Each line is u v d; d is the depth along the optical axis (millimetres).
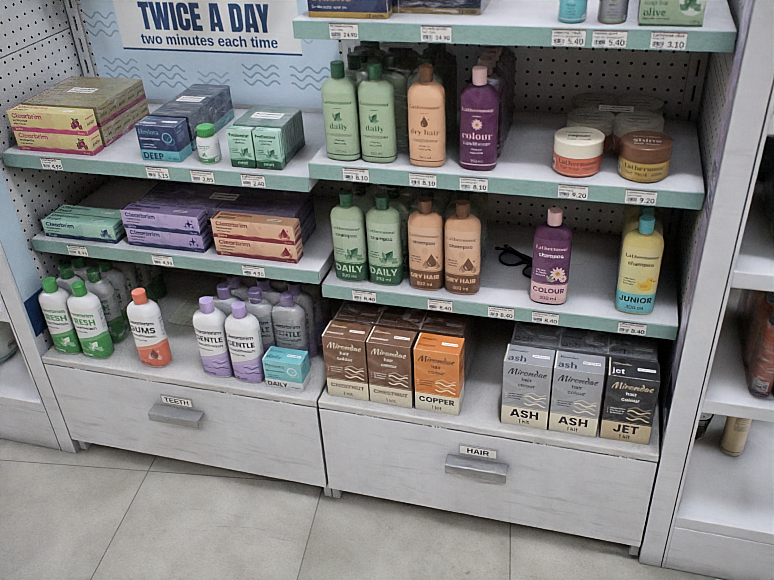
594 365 1450
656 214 1430
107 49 1806
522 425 1549
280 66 1707
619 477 1523
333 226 1526
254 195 1678
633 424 1472
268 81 1735
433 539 1717
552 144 1455
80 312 1730
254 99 1770
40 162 1613
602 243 1668
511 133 1510
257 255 1616
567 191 1321
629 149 1283
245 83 1754
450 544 1704
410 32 1247
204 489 1873
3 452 2013
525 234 1717
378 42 1487
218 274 2092
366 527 1754
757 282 1222
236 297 1696
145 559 1709
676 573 1615
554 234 1398
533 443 1538
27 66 1685
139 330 1711
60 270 1773
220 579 1656
